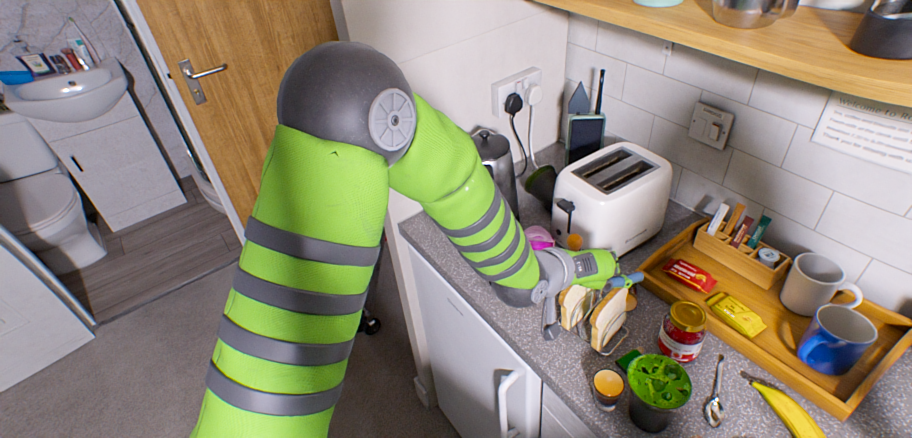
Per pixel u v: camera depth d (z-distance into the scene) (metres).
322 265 0.337
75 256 2.546
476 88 1.203
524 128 1.383
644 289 1.034
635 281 0.805
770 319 0.944
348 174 0.337
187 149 3.083
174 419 1.876
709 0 0.897
